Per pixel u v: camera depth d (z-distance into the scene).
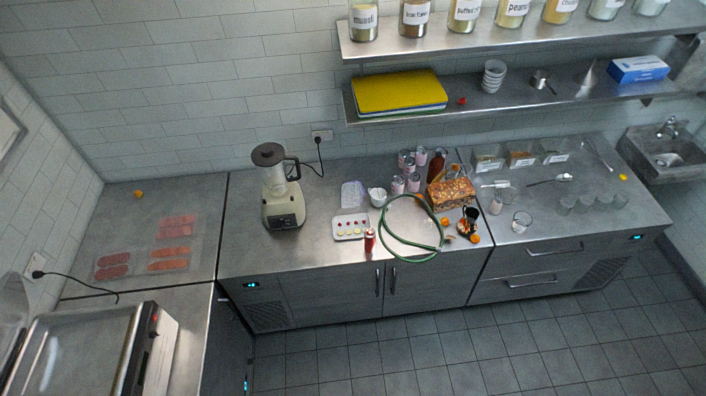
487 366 2.345
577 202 2.012
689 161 2.346
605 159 2.205
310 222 1.973
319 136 2.093
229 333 1.944
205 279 1.780
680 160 2.388
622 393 2.232
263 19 1.574
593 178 2.115
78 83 1.690
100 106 1.793
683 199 2.623
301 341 2.470
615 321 2.502
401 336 2.475
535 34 1.497
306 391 2.282
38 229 1.664
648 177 2.243
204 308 1.690
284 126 2.020
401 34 1.523
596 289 2.646
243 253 1.865
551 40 1.473
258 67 1.738
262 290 1.939
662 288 2.639
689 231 2.604
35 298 1.607
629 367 2.321
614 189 2.061
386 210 1.987
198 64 1.691
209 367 1.627
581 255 2.086
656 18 1.554
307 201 2.062
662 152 2.413
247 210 2.033
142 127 1.913
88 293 1.750
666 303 2.570
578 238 1.911
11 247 1.518
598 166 2.171
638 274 2.710
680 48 1.884
